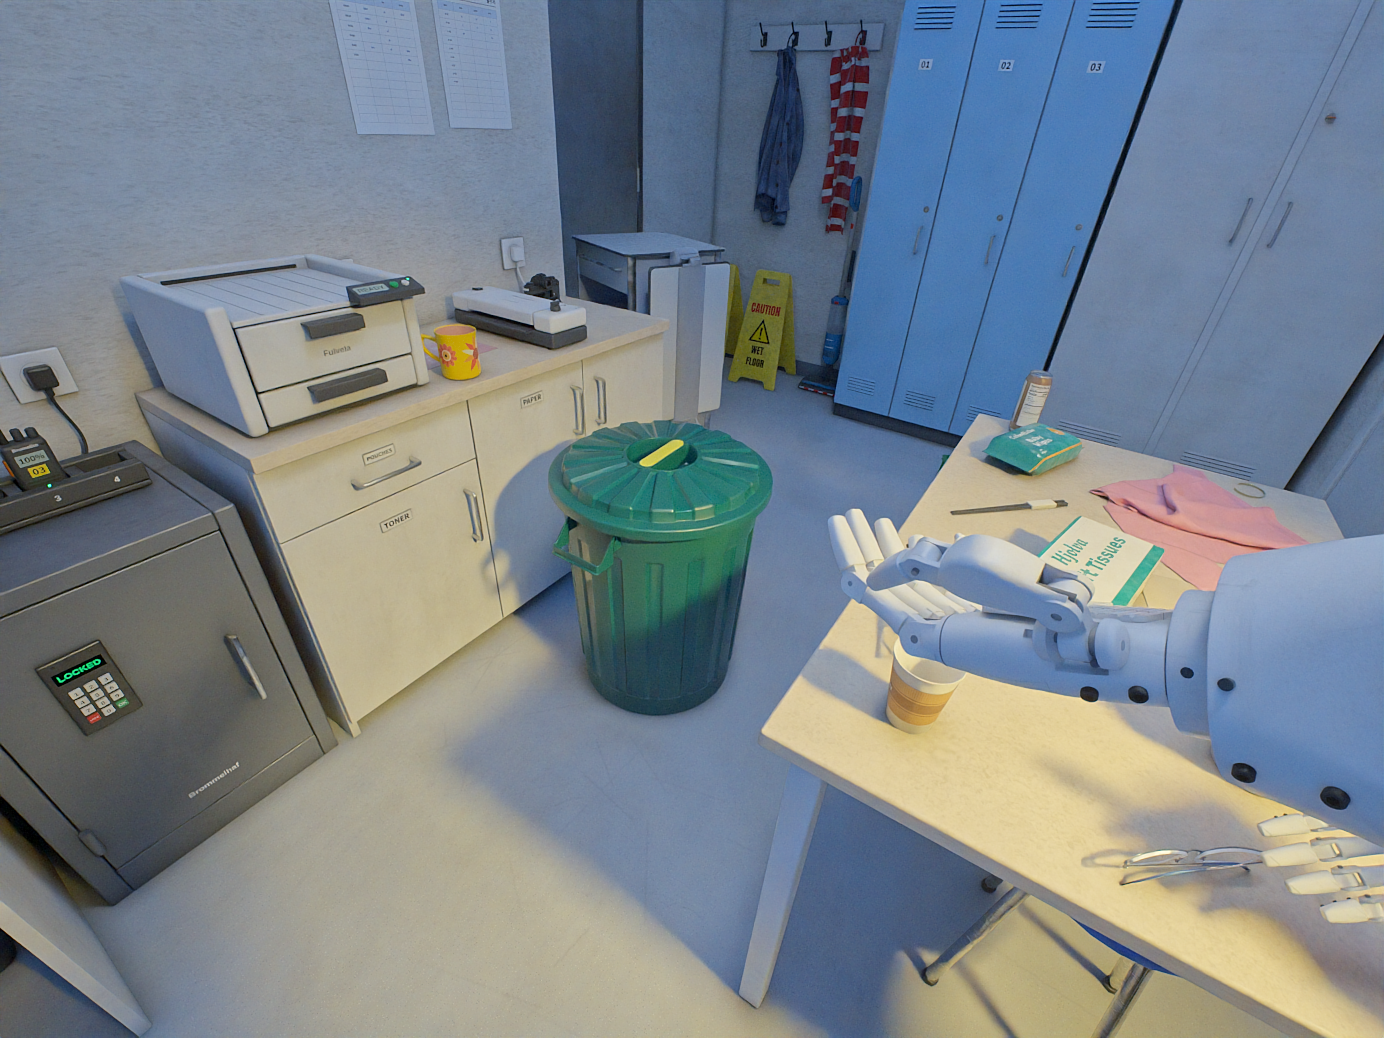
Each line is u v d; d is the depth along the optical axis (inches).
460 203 64.69
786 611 73.83
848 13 110.10
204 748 44.44
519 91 65.96
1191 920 19.09
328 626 48.59
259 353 39.02
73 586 34.72
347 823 48.83
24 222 38.95
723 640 57.45
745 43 121.75
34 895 34.12
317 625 47.73
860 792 22.87
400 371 47.93
